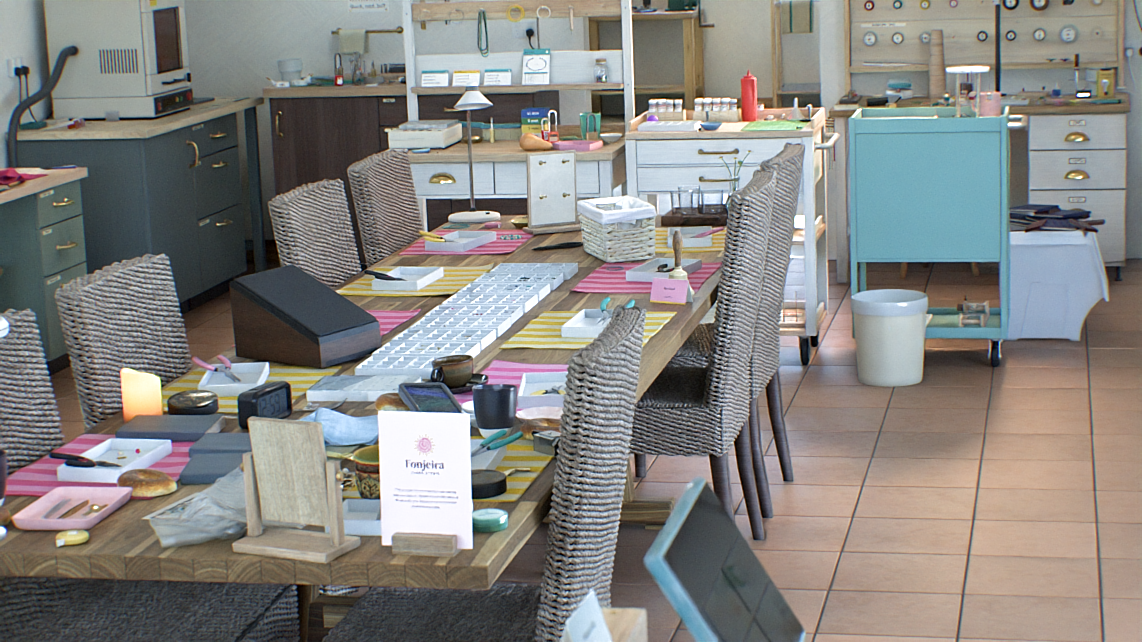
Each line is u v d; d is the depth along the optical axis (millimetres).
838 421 7361
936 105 9713
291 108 10285
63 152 9218
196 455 4023
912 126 7936
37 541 3616
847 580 5697
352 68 10568
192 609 4154
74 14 9474
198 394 4481
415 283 5749
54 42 9518
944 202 7967
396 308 5522
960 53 10145
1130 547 5879
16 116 9092
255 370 4815
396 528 3483
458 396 4525
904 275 9870
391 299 5647
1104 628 5264
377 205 6376
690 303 5435
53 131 9190
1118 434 7053
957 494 6444
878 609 5463
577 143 8341
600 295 5588
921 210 7989
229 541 3573
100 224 9246
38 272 8361
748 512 6064
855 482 6613
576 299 5547
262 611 4139
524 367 4773
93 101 9532
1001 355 8263
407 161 6710
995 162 7902
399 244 6560
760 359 6280
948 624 5334
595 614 2038
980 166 7916
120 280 4700
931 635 5262
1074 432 7097
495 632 3962
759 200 5550
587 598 2031
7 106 9322
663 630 5372
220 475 3922
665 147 8123
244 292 4936
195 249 9691
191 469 3949
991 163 7906
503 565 3493
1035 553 5860
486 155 8242
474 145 8531
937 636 5255
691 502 2053
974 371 8016
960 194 7949
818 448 7024
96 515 3678
